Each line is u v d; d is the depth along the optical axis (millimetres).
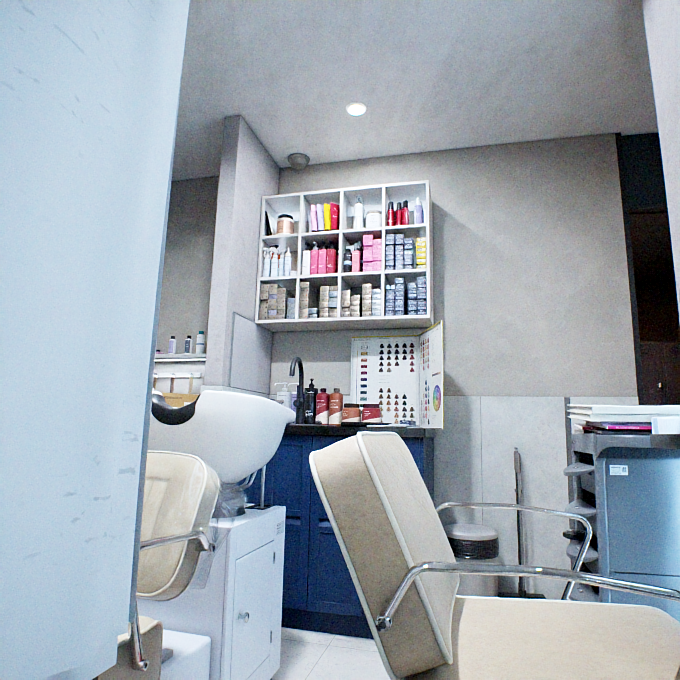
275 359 3054
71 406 379
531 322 2721
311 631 2168
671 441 960
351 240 2927
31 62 334
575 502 1613
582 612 959
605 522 1349
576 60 2242
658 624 884
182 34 526
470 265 2860
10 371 313
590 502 1633
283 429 1712
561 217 2776
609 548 1339
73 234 378
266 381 2986
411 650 655
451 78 2398
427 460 2324
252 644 1533
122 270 423
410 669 662
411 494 918
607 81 2369
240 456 1545
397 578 676
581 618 926
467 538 2308
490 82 2416
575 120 2685
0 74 314
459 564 611
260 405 1559
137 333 456
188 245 3370
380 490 700
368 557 690
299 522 2224
